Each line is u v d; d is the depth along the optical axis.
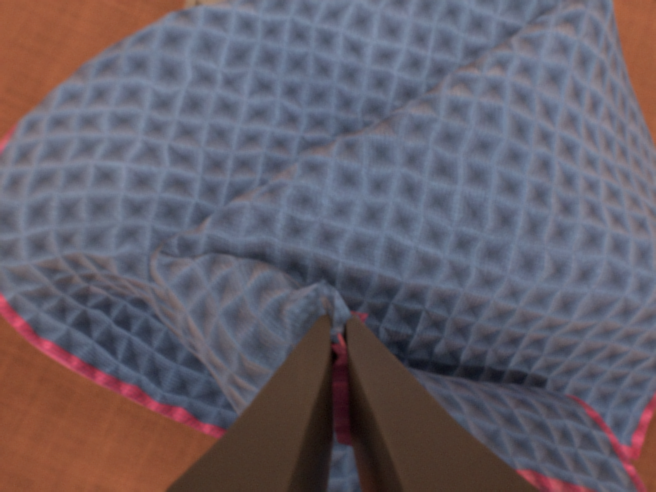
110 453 0.175
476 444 0.064
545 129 0.149
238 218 0.135
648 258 0.152
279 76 0.162
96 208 0.142
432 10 0.166
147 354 0.173
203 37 0.156
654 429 0.187
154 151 0.149
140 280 0.146
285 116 0.161
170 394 0.171
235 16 0.158
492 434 0.120
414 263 0.143
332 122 0.163
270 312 0.108
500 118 0.145
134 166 0.146
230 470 0.061
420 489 0.057
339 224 0.139
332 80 0.164
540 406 0.141
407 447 0.064
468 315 0.150
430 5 0.166
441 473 0.060
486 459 0.062
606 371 0.173
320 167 0.139
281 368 0.083
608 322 0.157
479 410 0.126
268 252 0.138
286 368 0.083
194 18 0.157
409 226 0.140
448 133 0.142
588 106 0.158
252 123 0.159
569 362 0.169
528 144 0.146
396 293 0.147
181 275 0.124
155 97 0.153
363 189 0.138
